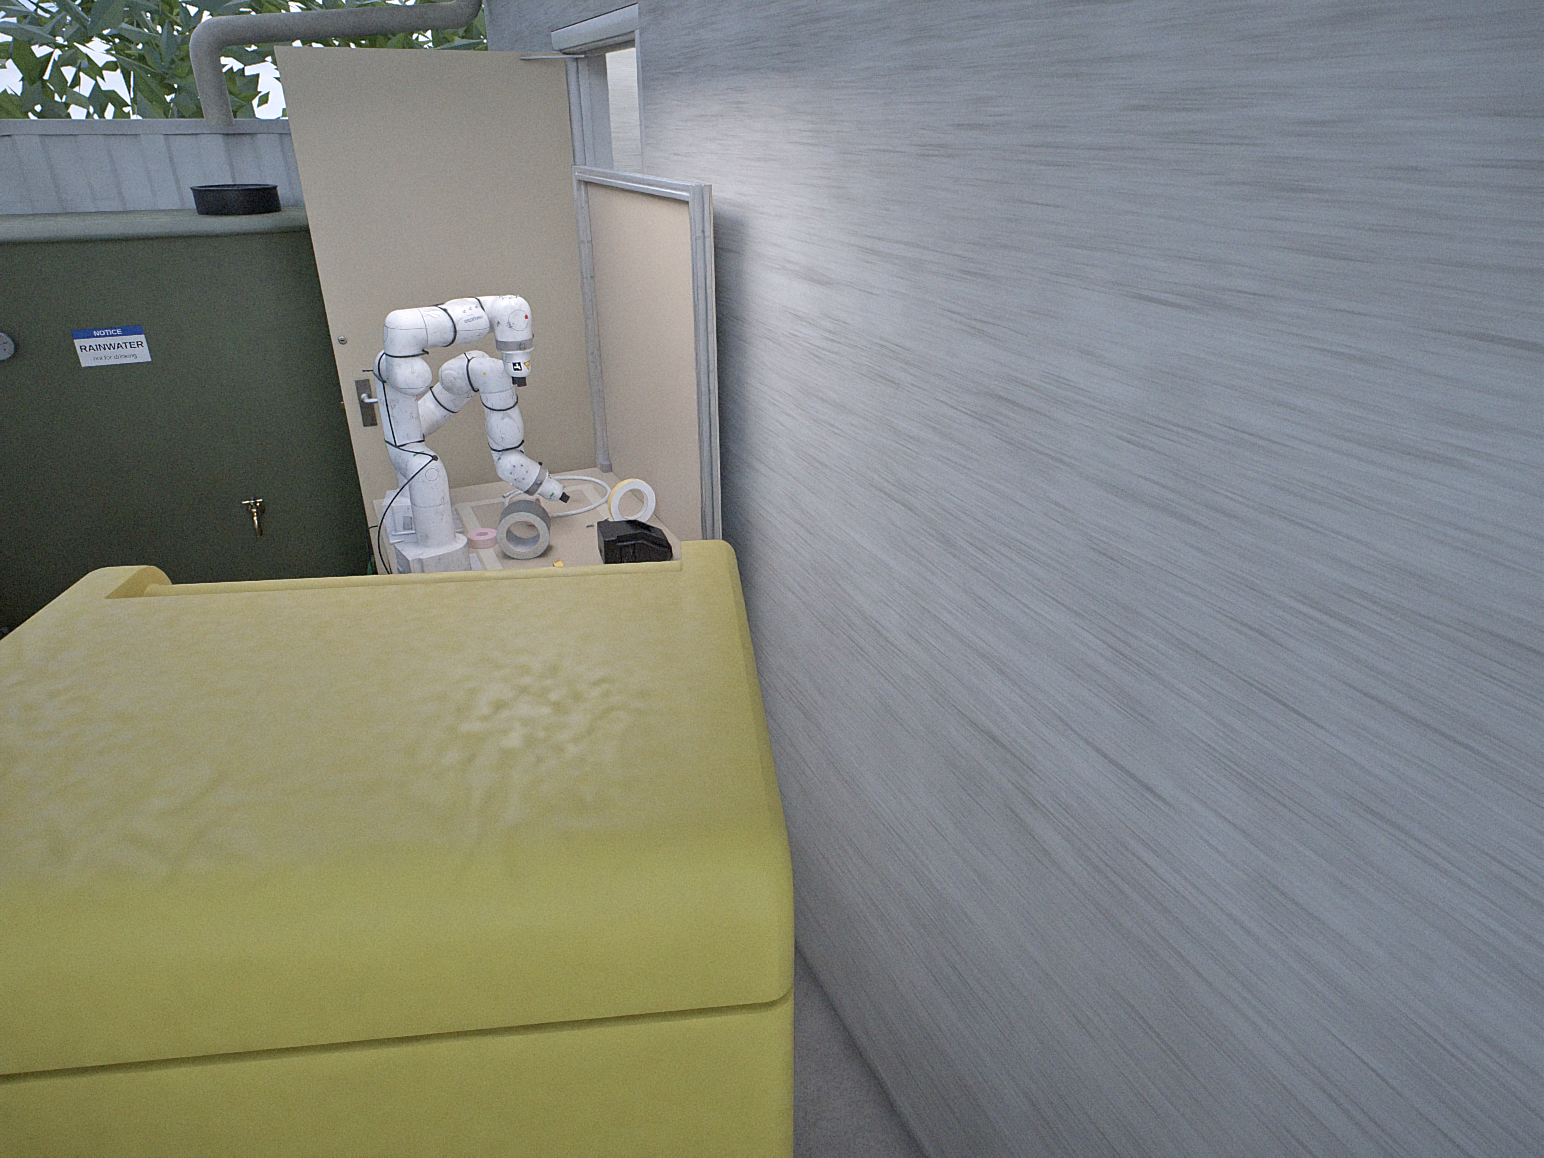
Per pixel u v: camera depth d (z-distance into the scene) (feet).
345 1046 2.406
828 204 5.010
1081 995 4.196
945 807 5.008
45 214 11.032
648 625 3.474
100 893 2.270
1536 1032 2.425
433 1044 2.415
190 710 2.964
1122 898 3.823
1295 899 3.042
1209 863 3.356
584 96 9.683
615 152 13.309
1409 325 2.403
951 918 5.164
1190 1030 3.596
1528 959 2.411
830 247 5.073
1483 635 2.372
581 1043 2.467
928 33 3.979
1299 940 3.057
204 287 10.669
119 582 3.825
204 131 11.742
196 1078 2.369
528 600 3.665
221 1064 2.363
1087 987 4.145
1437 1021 2.669
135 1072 2.343
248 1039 2.337
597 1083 2.532
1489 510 2.308
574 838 2.422
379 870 2.337
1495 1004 2.510
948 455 4.399
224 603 3.648
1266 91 2.644
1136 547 3.408
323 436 11.814
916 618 4.935
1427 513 2.445
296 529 12.071
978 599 4.383
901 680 5.205
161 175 11.742
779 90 5.287
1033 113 3.496
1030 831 4.331
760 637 7.113
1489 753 2.409
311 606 3.623
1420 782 2.590
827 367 5.349
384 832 2.439
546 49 9.831
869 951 6.277
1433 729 2.531
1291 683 2.912
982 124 3.767
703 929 2.364
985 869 4.750
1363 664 2.682
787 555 6.359
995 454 4.071
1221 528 3.050
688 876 2.373
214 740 2.815
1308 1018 3.079
